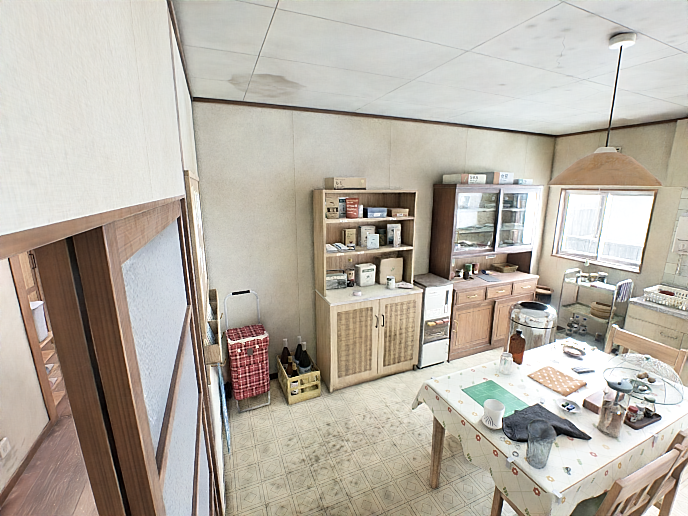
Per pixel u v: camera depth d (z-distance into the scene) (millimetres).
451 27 1238
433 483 1818
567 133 3567
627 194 3202
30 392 2074
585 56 1480
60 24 225
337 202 2611
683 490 1773
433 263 3273
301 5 1090
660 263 2908
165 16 943
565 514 1094
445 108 2523
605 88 1946
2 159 151
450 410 1533
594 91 2013
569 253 3776
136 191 423
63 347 342
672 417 1425
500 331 3413
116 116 355
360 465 1992
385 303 2715
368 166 2843
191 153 1765
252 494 1793
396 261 2979
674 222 2788
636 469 1293
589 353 2010
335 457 2053
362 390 2747
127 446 391
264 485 1850
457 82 1894
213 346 1342
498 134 3360
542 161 3711
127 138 397
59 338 339
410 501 1755
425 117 2854
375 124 2785
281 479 1891
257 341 2400
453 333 3158
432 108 2527
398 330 2830
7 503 1689
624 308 3215
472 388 1662
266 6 1097
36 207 178
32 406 2078
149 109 567
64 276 330
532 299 3515
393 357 2873
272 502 1747
